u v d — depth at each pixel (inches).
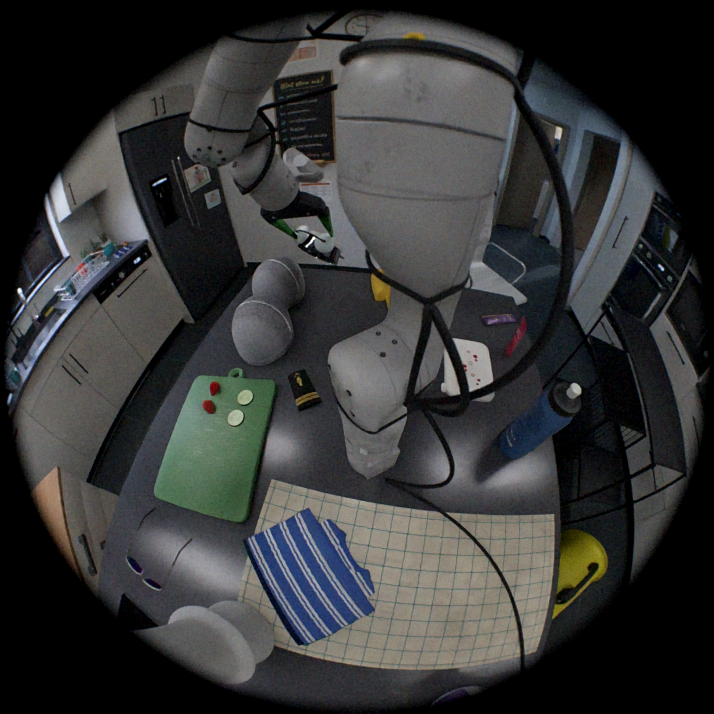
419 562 14.28
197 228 70.39
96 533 20.52
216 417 20.78
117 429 55.92
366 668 9.10
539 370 68.63
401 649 10.07
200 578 12.69
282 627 11.09
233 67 3.61
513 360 25.35
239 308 23.16
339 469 18.86
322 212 16.32
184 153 52.41
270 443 20.13
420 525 15.98
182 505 15.67
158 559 12.91
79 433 40.78
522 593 11.60
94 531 20.36
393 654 9.83
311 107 52.36
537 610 10.28
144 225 51.75
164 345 75.44
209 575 12.98
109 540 12.62
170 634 4.84
